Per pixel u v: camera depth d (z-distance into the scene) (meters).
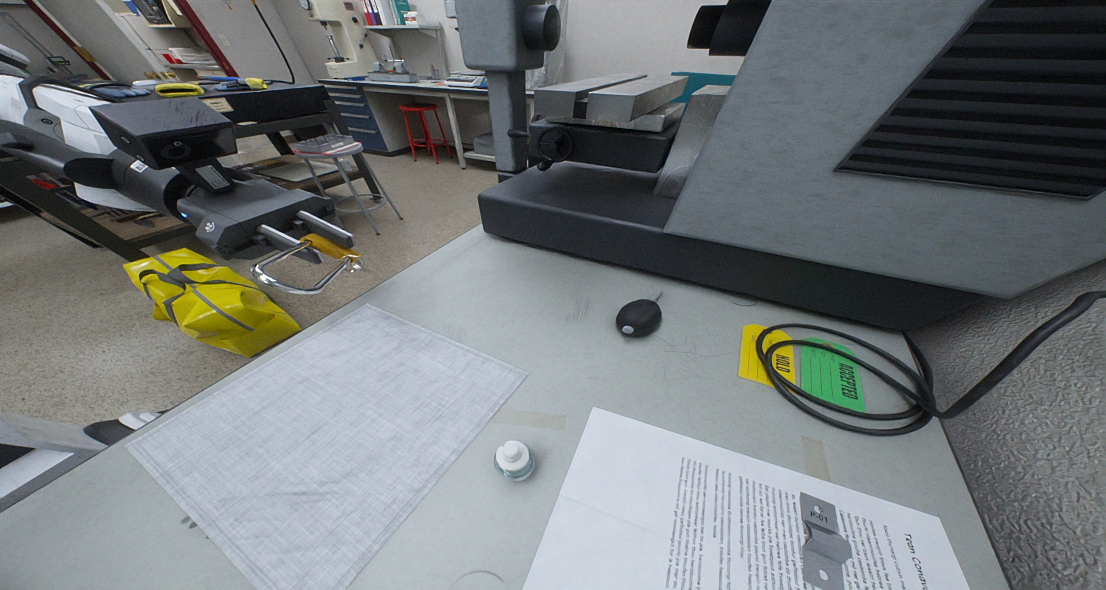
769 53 0.242
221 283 1.276
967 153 0.240
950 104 0.223
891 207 0.288
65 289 1.657
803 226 0.332
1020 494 0.267
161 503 0.261
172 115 0.227
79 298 1.600
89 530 0.247
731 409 0.332
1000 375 0.228
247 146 3.883
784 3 0.221
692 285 0.501
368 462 0.287
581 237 0.503
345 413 0.324
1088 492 0.235
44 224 2.231
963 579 0.227
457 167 3.291
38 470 0.385
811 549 0.238
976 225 0.273
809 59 0.236
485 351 0.392
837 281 0.383
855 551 0.239
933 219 0.282
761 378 0.362
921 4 0.198
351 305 0.458
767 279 0.422
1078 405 0.262
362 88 2.959
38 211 1.725
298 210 0.311
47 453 0.401
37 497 0.264
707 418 0.324
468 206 2.519
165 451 0.293
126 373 1.244
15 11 2.247
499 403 0.334
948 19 0.198
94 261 1.866
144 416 0.499
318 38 3.432
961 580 0.227
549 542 0.242
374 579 0.225
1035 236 0.262
